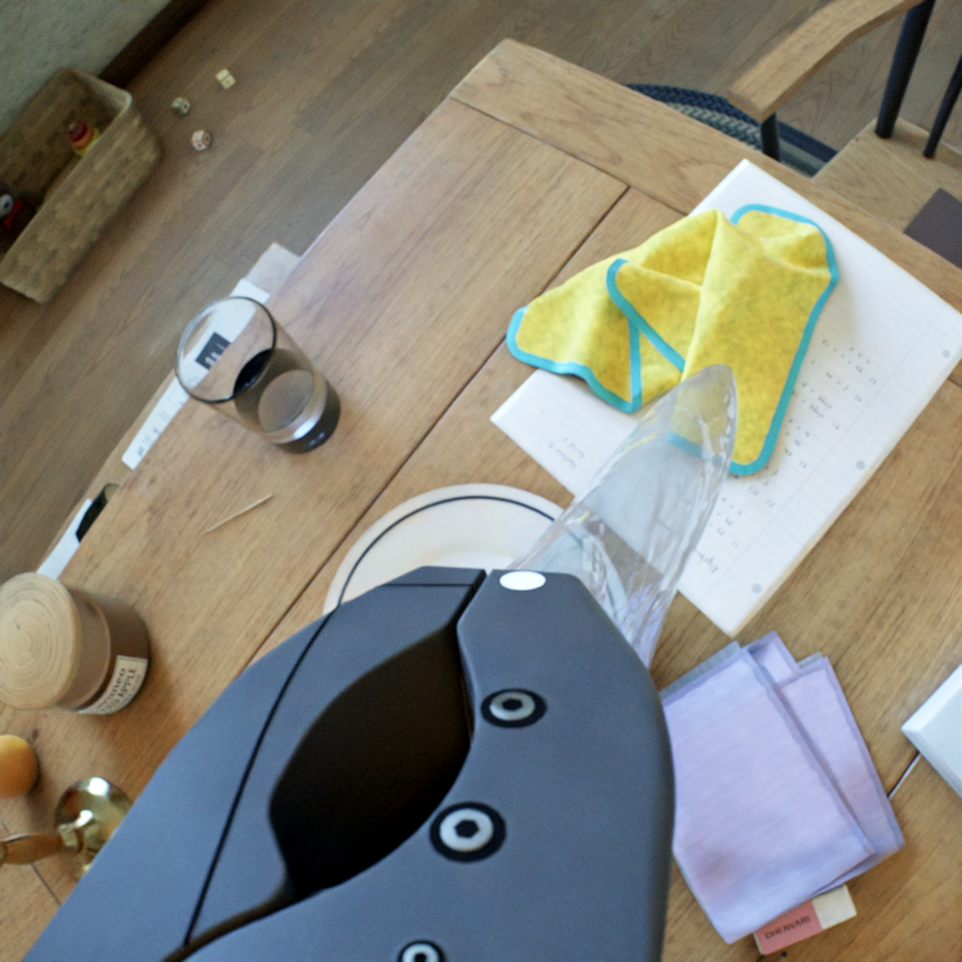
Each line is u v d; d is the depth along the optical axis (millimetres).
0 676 466
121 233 1709
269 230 1597
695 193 554
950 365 478
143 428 962
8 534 1551
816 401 494
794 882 405
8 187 1617
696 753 444
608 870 73
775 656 454
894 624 445
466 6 1669
